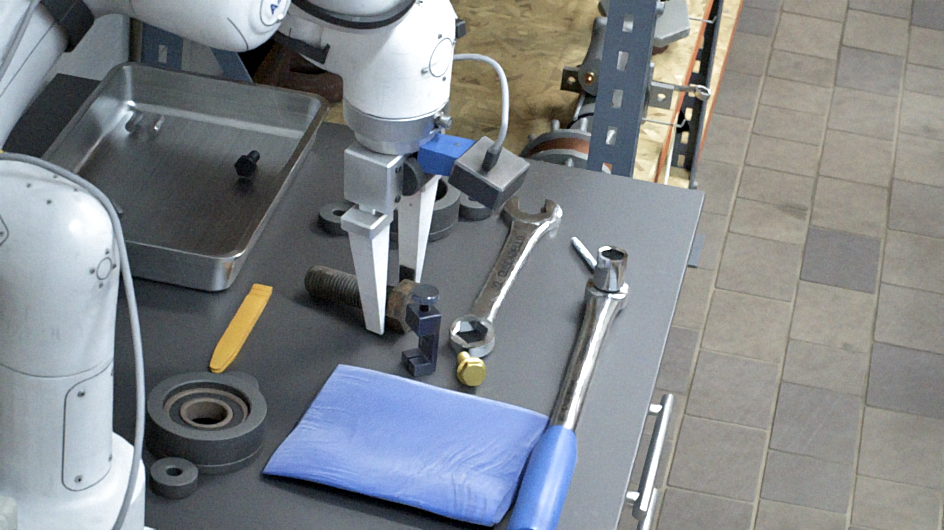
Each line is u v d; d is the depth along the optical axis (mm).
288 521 1664
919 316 3758
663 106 2905
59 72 2209
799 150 4178
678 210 2121
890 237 3962
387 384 1811
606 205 2110
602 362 1896
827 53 4535
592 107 2770
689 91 3009
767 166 4109
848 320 3718
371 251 1810
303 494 1693
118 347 1814
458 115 2874
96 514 1514
